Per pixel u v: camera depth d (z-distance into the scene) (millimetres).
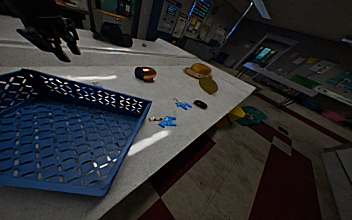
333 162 1693
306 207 1111
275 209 1006
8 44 403
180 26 3154
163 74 790
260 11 3316
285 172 1388
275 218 949
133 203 757
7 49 396
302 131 2486
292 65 4528
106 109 380
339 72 3834
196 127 463
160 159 314
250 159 1381
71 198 208
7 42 426
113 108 370
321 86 4206
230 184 1061
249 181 1145
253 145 1606
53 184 139
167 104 527
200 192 931
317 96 4359
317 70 4107
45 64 471
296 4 2411
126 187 244
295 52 4351
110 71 604
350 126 4067
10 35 583
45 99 344
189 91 704
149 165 293
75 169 236
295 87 2636
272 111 2889
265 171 1307
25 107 307
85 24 2272
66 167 234
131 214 715
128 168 273
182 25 3163
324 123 3425
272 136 1948
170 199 835
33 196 196
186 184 946
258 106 2866
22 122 275
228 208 902
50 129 282
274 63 4872
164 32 2953
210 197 925
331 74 3960
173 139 381
